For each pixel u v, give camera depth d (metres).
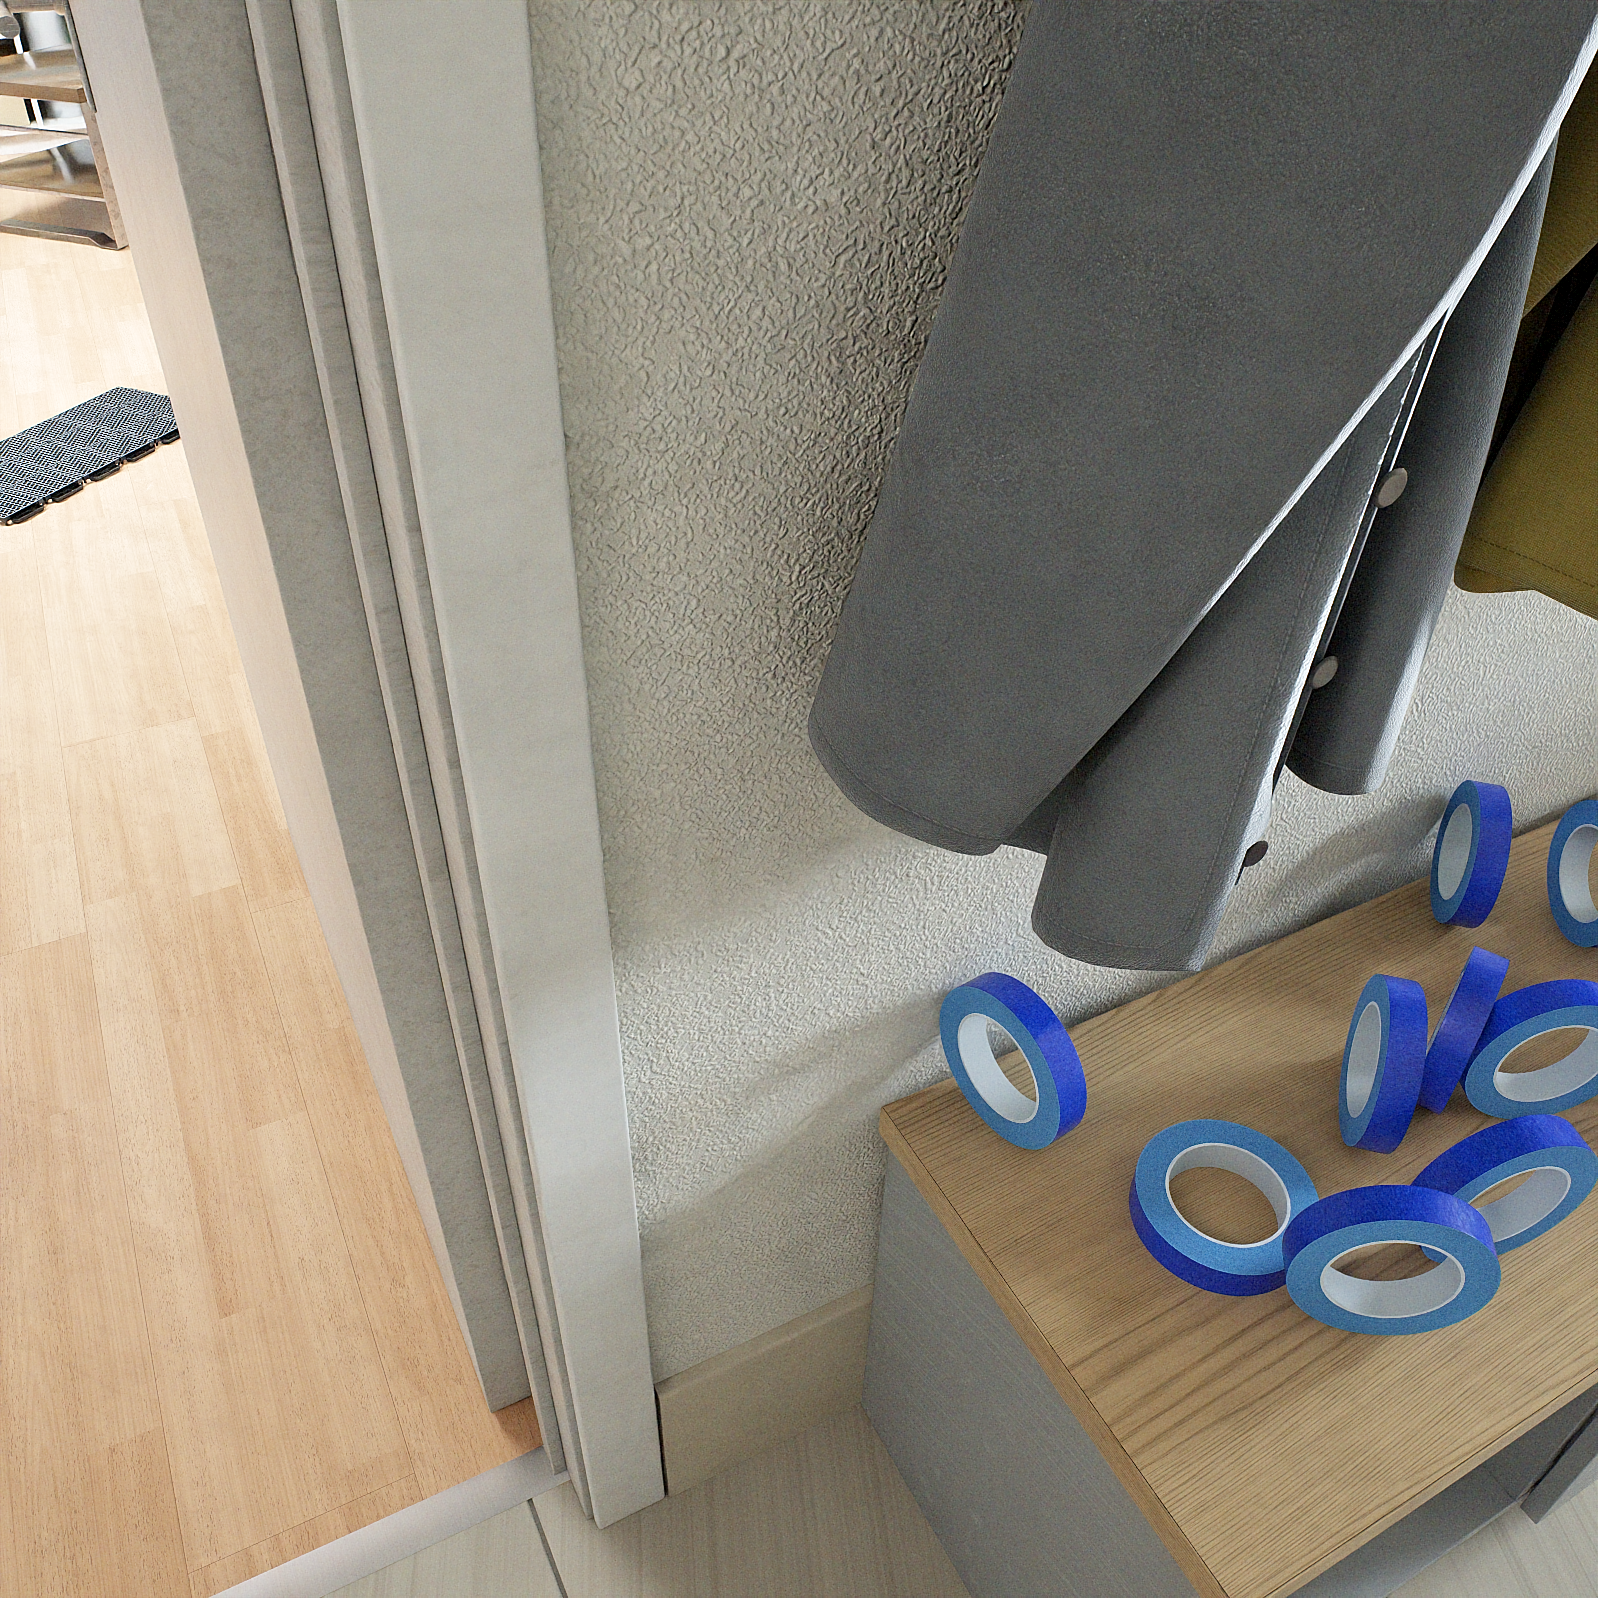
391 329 0.484
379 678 0.657
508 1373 1.162
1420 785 1.079
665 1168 0.882
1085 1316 0.812
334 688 0.705
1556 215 0.607
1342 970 1.052
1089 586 0.540
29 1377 1.204
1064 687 0.568
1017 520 0.534
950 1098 0.942
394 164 0.449
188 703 2.055
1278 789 0.976
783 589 0.652
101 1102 1.453
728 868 0.746
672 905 0.742
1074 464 0.515
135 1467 1.144
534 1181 0.813
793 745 0.715
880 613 0.587
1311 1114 0.938
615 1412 1.012
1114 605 0.541
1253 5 0.414
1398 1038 0.847
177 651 2.170
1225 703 0.582
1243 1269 0.813
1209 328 0.471
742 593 0.641
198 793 1.882
